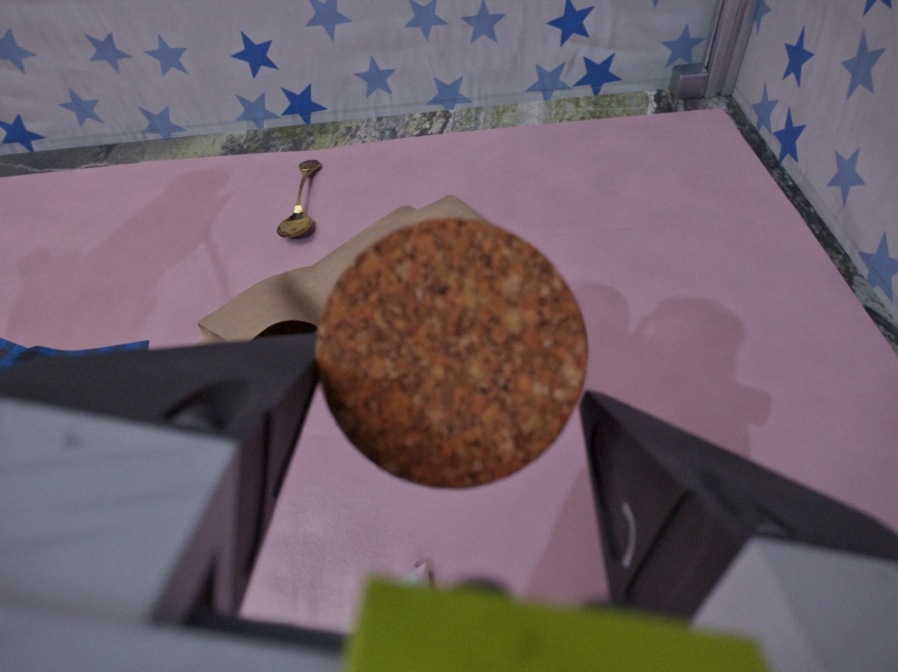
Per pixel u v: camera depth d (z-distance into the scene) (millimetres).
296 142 625
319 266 474
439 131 615
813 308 414
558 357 102
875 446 340
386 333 105
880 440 343
